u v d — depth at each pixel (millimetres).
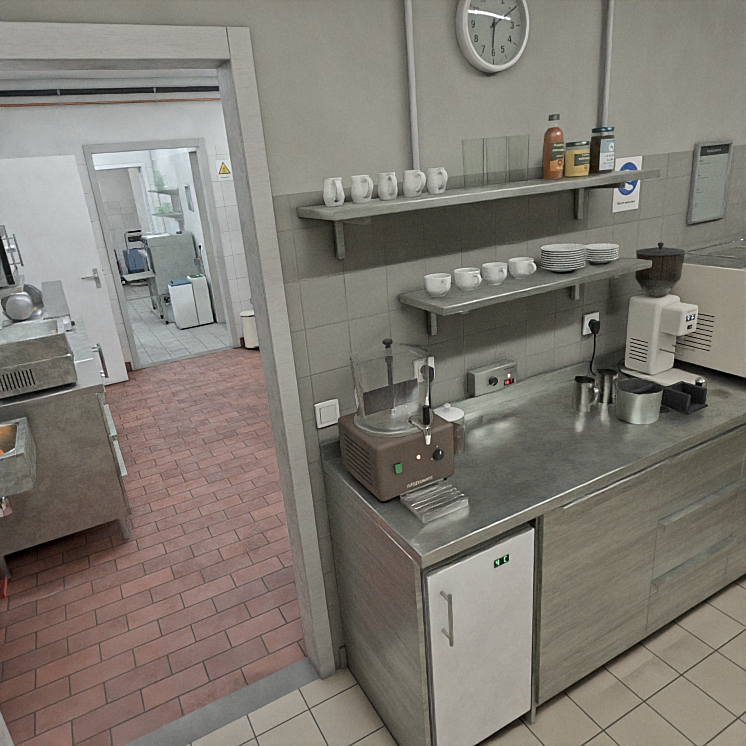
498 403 2209
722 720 1887
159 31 1355
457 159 1854
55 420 2766
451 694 1659
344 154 1668
